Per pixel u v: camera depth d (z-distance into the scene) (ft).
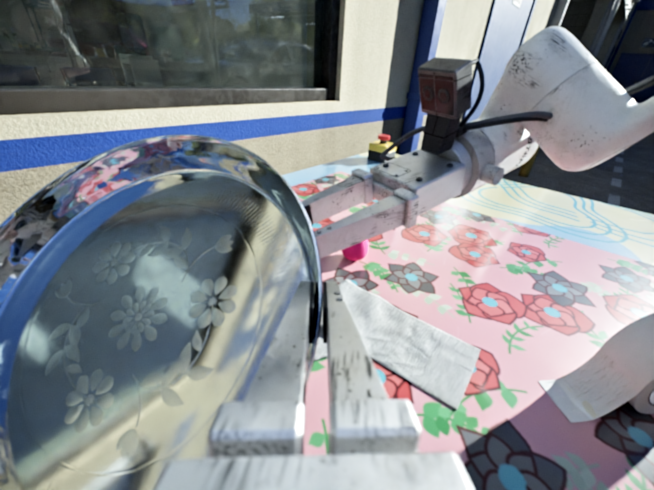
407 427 0.248
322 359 1.030
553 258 1.720
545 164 14.351
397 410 0.264
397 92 5.109
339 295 0.522
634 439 0.865
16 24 14.654
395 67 4.799
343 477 0.204
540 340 1.171
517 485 0.748
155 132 2.595
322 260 1.549
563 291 1.455
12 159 2.017
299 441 0.244
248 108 3.164
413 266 1.556
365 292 1.314
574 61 0.898
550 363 1.078
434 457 0.220
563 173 13.147
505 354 1.100
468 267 1.582
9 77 8.602
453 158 1.014
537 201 2.531
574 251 1.808
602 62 29.738
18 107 2.005
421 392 0.948
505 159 1.084
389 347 1.083
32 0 13.714
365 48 4.127
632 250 1.881
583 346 1.158
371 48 4.216
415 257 1.633
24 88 2.053
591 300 1.408
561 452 0.822
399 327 1.170
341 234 0.802
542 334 1.199
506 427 0.870
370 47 4.193
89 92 2.242
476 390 0.967
